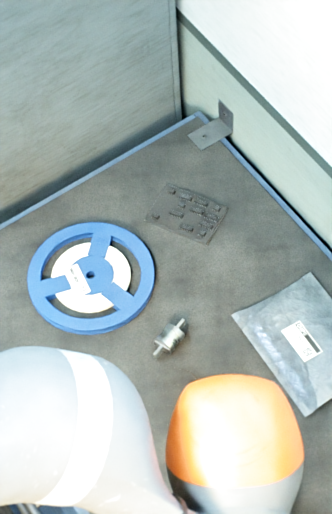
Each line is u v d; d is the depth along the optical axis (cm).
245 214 184.5
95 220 185.2
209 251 181.4
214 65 185.5
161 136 193.2
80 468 107.3
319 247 181.2
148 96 194.1
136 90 191.2
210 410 116.5
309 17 153.2
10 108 176.8
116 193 187.6
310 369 168.9
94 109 188.4
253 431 115.8
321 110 163.5
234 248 181.5
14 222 185.7
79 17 171.7
